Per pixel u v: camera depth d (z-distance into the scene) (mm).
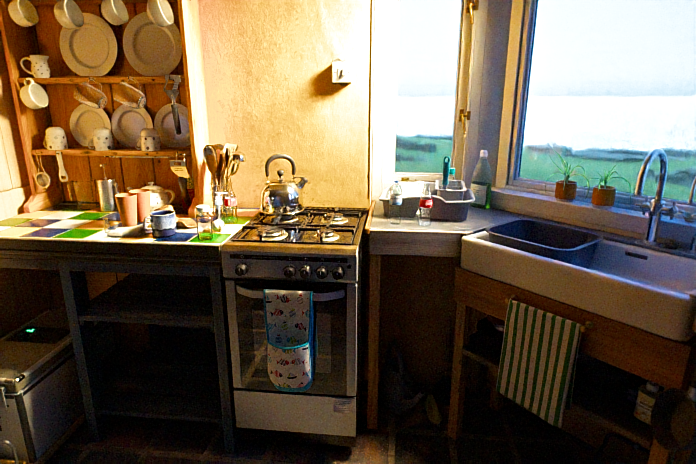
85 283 1905
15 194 2160
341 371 1794
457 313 1904
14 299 2186
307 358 1692
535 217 2004
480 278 1749
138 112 2187
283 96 2116
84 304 1903
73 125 2233
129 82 2029
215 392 2099
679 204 1678
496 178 2226
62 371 1999
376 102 2194
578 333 1435
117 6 1964
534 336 1552
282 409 1874
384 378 2236
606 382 1608
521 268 1601
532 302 1595
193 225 1921
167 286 2147
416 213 1986
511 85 2083
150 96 2174
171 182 2280
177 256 1727
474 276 1769
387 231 1825
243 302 1759
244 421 1912
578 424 2041
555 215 1941
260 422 1904
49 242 1765
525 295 1612
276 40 2052
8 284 2149
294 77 2087
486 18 2043
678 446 1220
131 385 2151
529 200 2021
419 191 2117
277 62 2078
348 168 2173
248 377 1850
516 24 2016
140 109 2180
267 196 2005
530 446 2008
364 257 2042
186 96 1998
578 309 1472
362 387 2295
